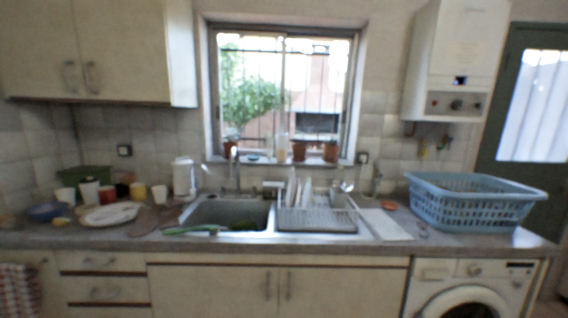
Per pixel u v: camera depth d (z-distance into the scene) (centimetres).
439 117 116.4
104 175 130.7
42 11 91.3
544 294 174.7
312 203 125.1
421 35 117.3
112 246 88.8
